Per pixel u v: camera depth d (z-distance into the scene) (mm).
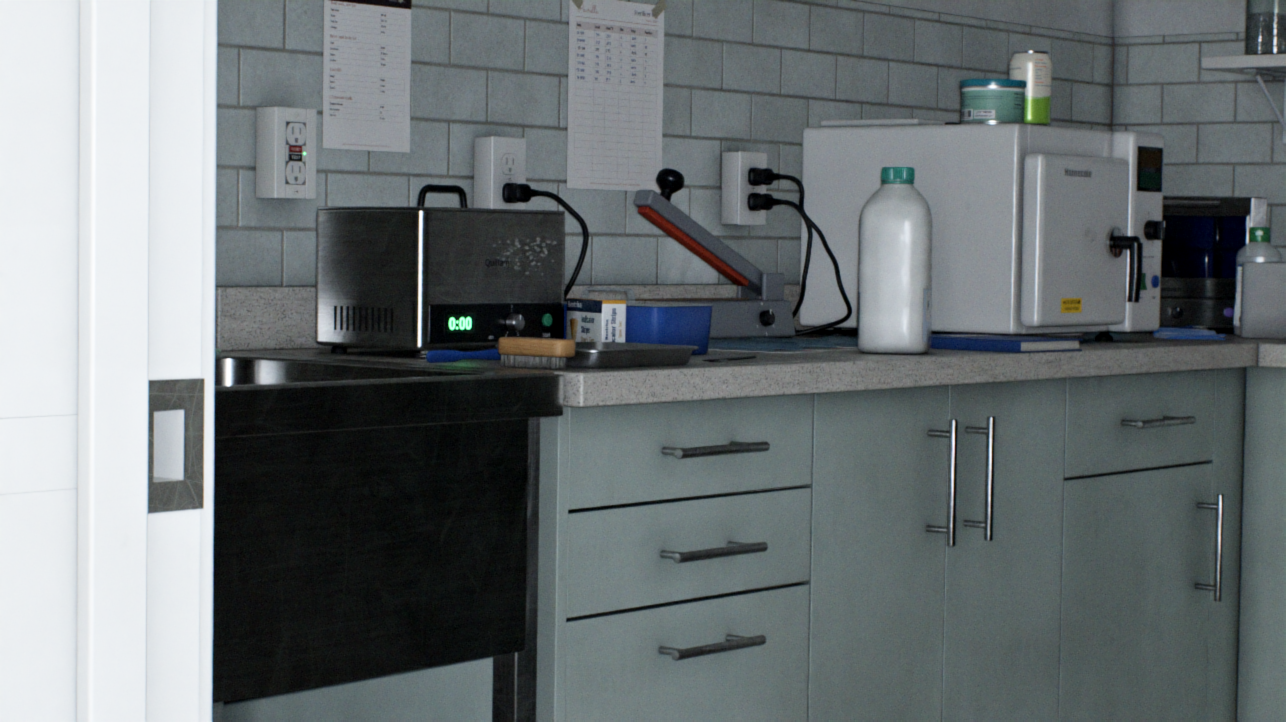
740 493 3127
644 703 2985
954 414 3470
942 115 4466
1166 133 4847
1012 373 3504
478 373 2845
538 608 2872
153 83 1142
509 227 3190
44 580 1108
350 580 2589
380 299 3117
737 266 3731
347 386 2565
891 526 3364
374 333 3125
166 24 1146
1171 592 3968
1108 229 3909
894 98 4350
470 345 3146
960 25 4500
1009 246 3785
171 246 1154
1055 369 3591
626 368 2931
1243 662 4143
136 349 1127
